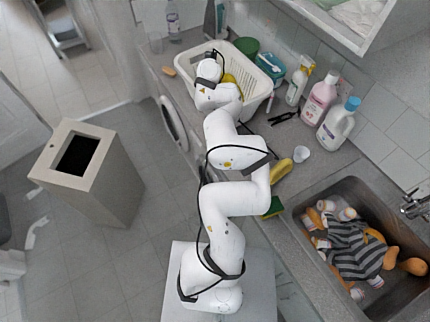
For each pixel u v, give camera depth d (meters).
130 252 1.790
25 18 3.405
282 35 1.247
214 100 0.739
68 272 1.730
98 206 1.454
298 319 1.194
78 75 2.783
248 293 0.922
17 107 1.935
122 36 1.979
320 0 0.703
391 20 0.546
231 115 0.659
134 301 1.630
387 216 1.009
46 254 1.796
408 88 0.844
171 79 1.397
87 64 2.877
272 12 1.240
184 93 1.338
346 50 0.985
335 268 0.971
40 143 2.270
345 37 0.630
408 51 0.797
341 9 0.678
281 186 1.045
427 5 0.574
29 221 1.926
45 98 2.609
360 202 1.106
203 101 0.739
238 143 0.559
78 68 2.844
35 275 1.725
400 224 0.971
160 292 1.654
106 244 1.823
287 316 1.358
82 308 1.616
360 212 1.129
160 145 2.267
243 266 0.635
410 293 0.875
